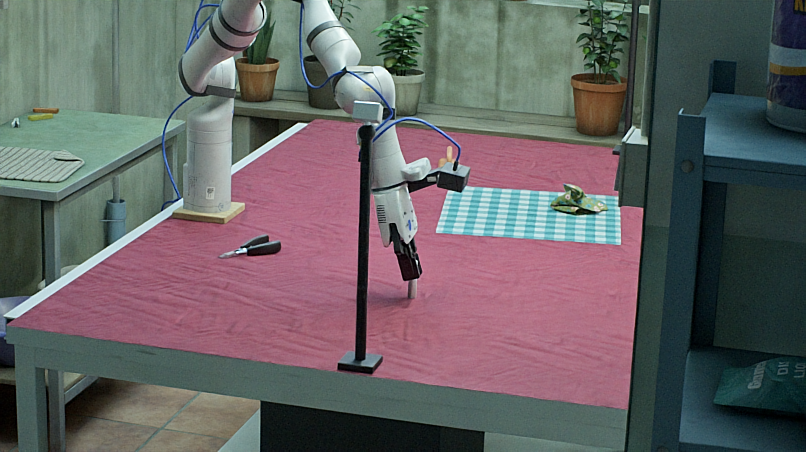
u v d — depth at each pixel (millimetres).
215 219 3707
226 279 3358
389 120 3204
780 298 2228
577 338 3111
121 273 3370
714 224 2209
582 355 3030
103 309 3170
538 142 4487
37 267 5241
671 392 1934
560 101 5773
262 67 5757
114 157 4584
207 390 3006
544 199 3972
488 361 2989
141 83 5838
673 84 2196
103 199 5648
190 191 3728
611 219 3834
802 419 2018
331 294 3296
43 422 3142
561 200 3866
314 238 3631
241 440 4106
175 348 2995
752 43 2156
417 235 3676
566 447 4131
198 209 3726
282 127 6057
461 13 5787
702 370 2162
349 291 3316
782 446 1941
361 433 3606
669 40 2183
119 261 3440
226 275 3381
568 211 3858
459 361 2985
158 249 3523
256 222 3726
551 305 3278
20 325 3072
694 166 1863
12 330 3069
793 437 1966
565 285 3393
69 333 3044
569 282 3411
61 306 3176
